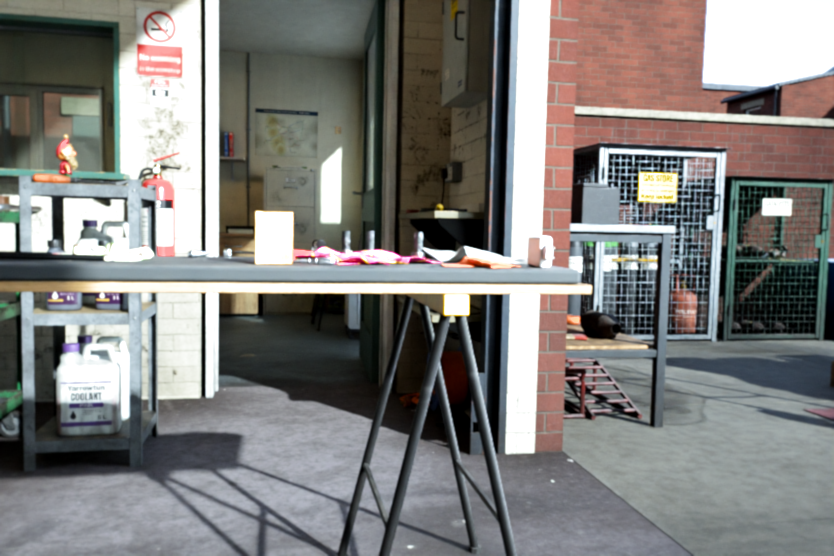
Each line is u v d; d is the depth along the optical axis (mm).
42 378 3315
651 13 10017
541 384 2704
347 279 1371
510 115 2604
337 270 1366
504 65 2639
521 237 2646
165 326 3398
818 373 4405
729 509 2209
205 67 3541
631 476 2481
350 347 4956
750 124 6136
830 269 5767
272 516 2077
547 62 2615
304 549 1872
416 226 3423
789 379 4202
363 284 1367
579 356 3020
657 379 3089
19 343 2797
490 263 1426
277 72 7092
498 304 2697
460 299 1384
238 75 7026
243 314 6470
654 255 5459
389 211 3555
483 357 2678
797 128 6220
